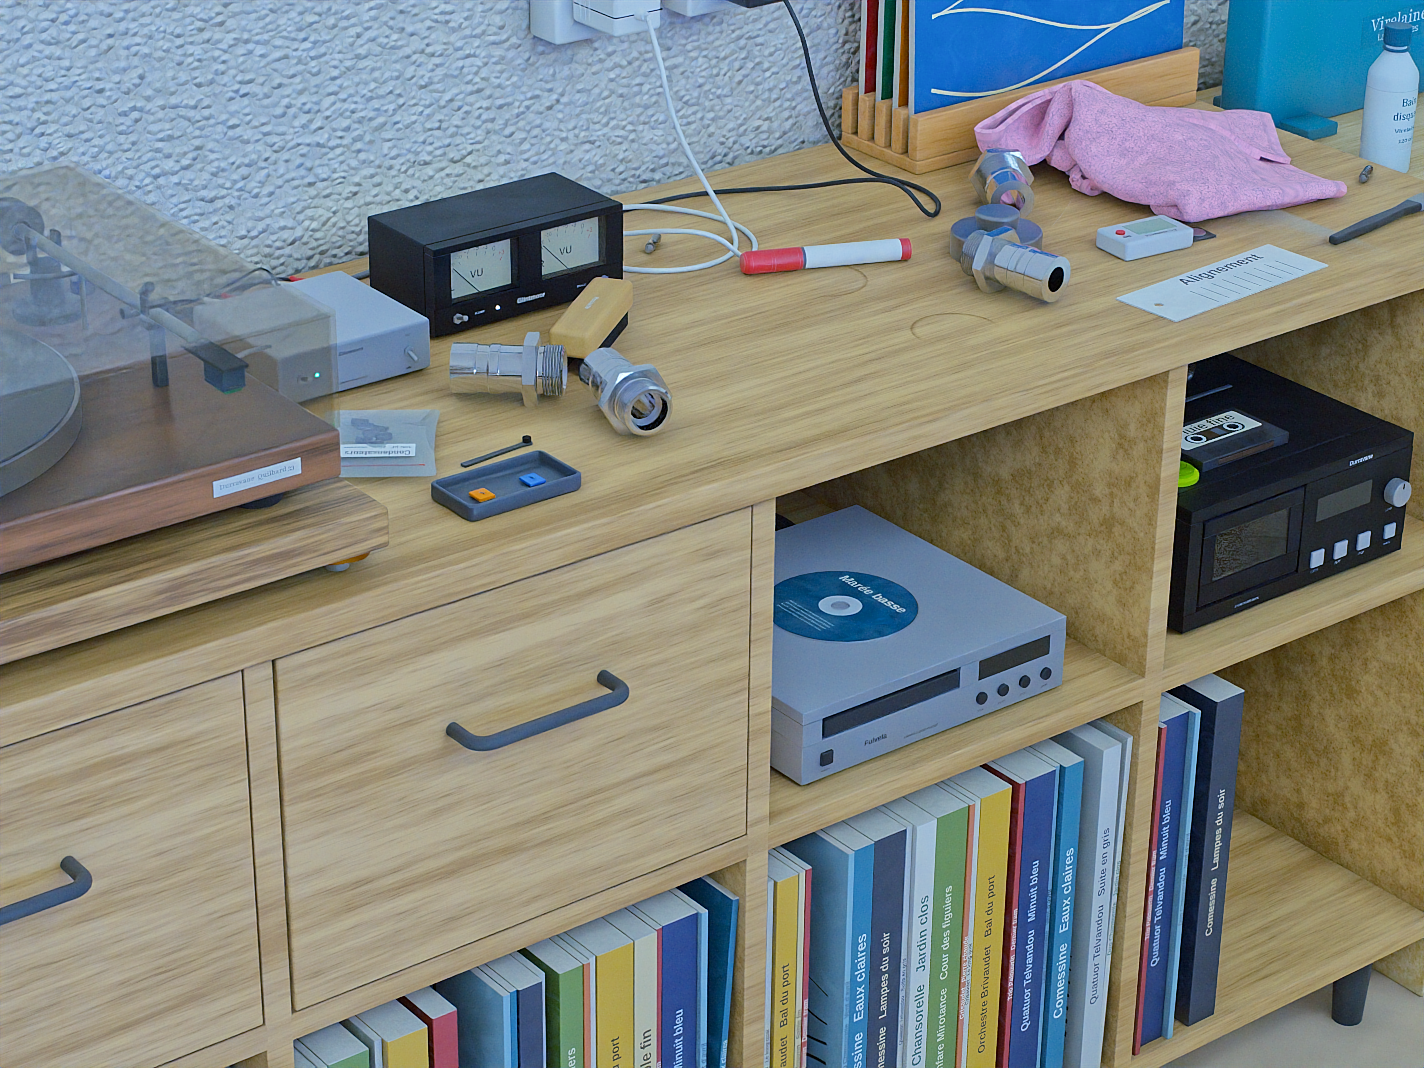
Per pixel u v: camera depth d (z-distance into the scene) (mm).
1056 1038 2610
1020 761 2497
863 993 2442
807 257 2476
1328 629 2896
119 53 2322
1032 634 2443
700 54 2658
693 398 2260
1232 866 2960
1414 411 2743
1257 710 3000
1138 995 2662
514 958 2244
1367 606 2656
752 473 2150
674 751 2209
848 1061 2460
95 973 1966
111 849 1939
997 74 2724
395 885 2093
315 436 1946
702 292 2442
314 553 1951
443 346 2341
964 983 2511
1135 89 2813
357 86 2459
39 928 1927
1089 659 2533
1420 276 2524
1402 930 2867
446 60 2502
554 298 2400
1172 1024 2705
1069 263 2506
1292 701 2959
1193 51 2842
